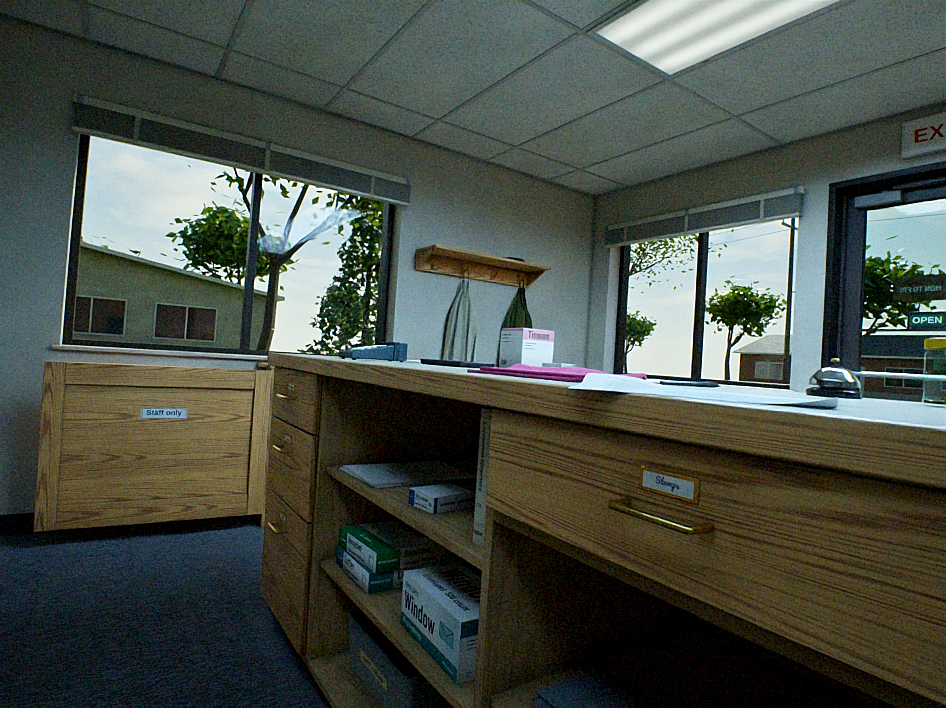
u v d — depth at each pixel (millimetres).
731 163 3623
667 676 922
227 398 2769
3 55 2438
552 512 702
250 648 1732
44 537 2514
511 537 857
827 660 443
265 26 2445
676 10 2140
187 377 2656
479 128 3427
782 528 465
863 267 3070
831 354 3082
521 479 757
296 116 3216
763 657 1001
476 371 990
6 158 2460
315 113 3280
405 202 3578
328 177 3282
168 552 2466
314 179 3241
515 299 4184
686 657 988
